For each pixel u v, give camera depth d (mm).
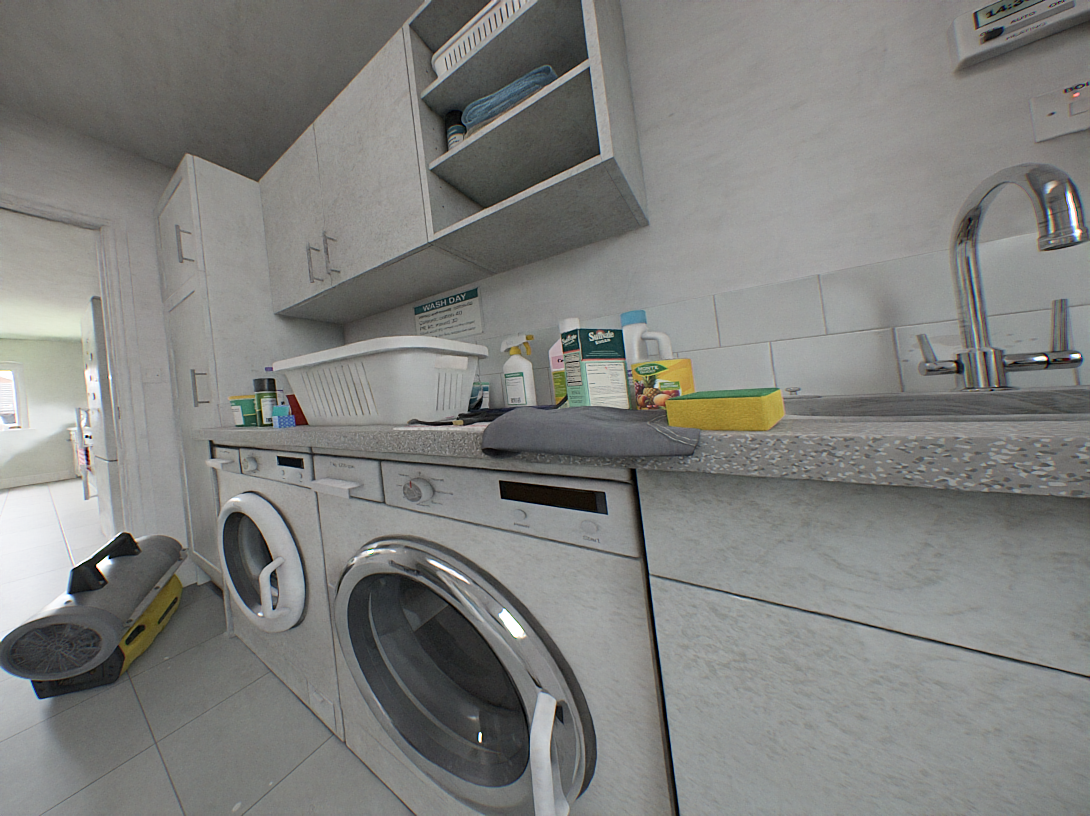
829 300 626
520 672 384
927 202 558
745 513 281
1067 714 197
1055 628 198
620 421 349
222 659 1013
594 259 882
